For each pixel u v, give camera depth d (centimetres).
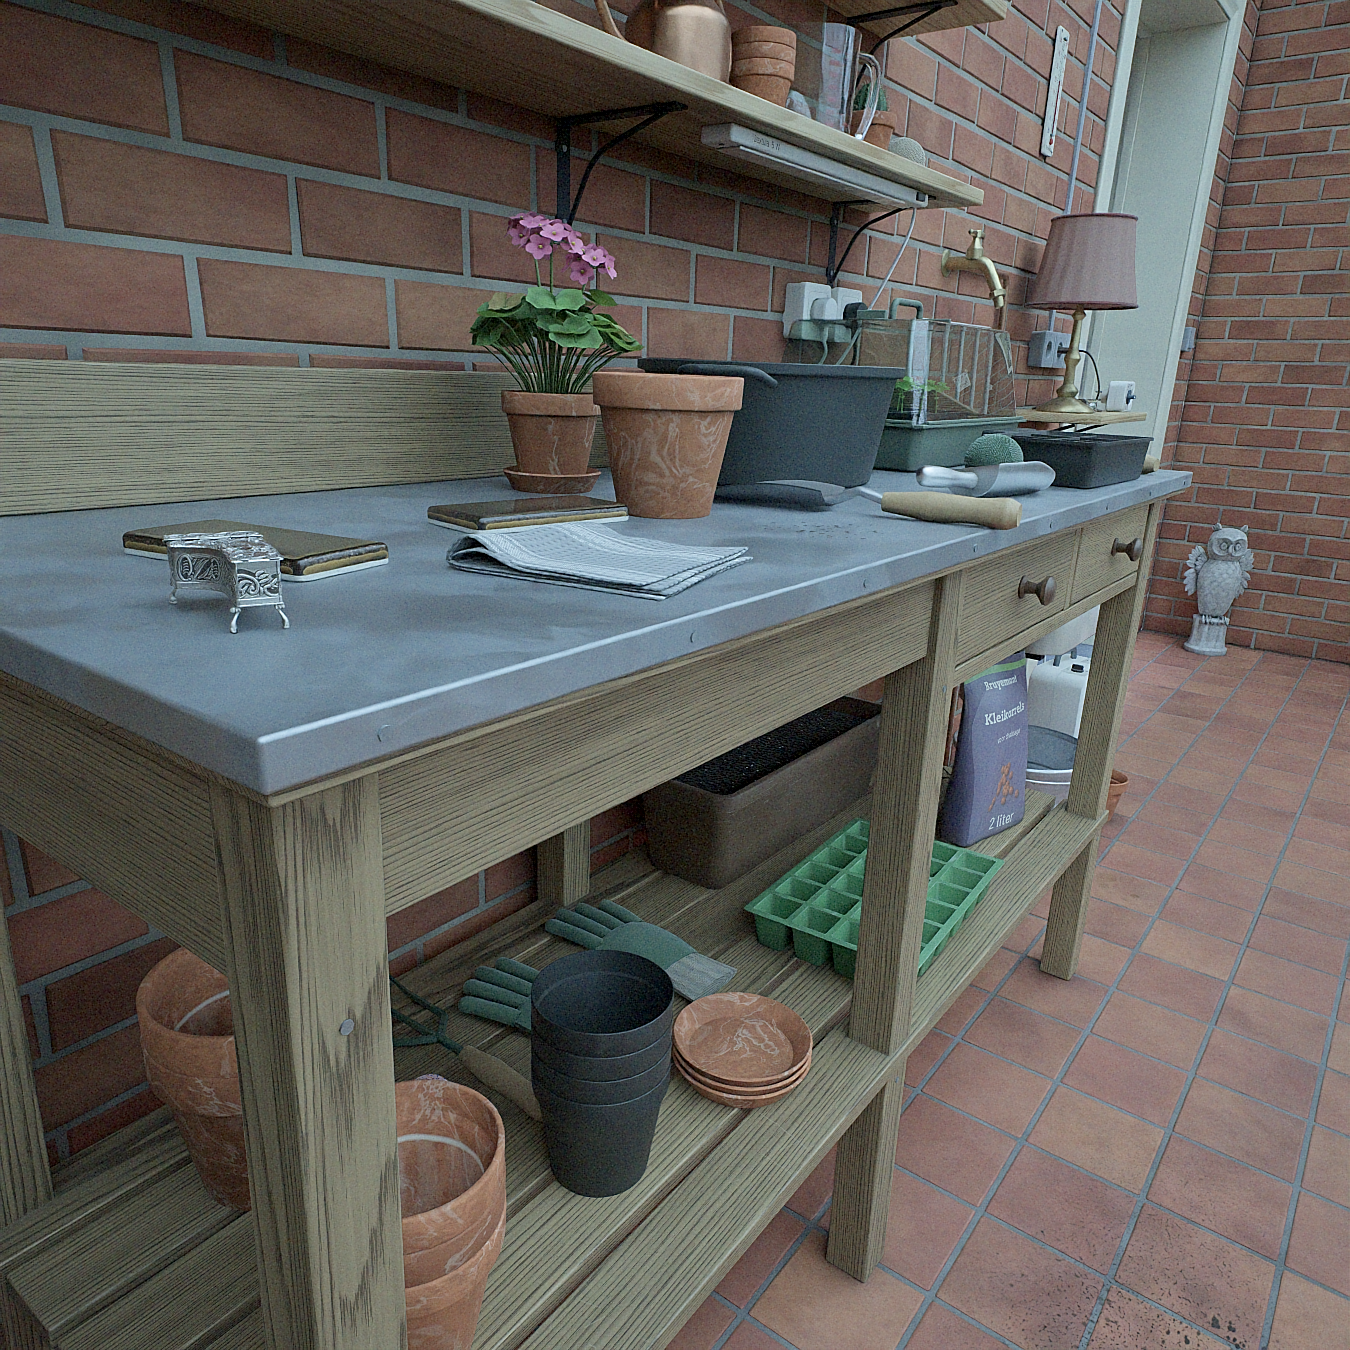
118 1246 79.6
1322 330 356.5
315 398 91.5
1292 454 369.6
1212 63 326.3
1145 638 401.3
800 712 74.3
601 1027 90.9
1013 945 181.4
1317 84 343.2
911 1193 126.0
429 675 41.5
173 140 81.1
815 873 134.0
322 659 43.1
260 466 88.6
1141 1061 152.1
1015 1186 127.8
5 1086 78.6
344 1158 45.6
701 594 58.1
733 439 107.2
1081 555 123.8
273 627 47.7
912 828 96.8
